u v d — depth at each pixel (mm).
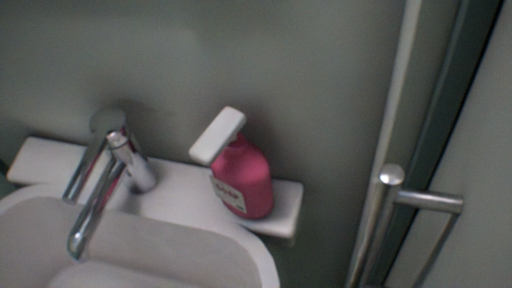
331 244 678
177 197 539
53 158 585
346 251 688
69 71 467
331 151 477
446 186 268
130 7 372
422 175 318
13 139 642
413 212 364
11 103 554
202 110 471
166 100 471
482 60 221
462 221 217
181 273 595
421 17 224
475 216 196
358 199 548
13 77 502
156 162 568
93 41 418
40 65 470
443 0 212
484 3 194
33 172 575
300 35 356
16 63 477
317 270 786
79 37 418
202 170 556
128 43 410
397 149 320
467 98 245
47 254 608
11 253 566
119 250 598
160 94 464
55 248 610
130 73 447
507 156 164
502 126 176
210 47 391
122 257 608
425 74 256
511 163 159
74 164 577
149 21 381
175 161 570
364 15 325
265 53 382
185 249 553
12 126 608
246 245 501
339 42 352
